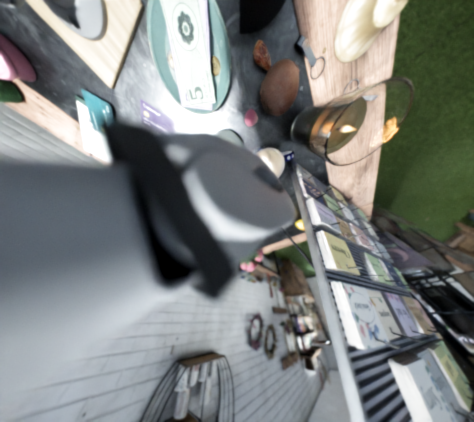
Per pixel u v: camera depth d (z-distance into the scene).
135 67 0.205
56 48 0.189
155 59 0.189
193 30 0.175
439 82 0.741
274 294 2.298
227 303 1.281
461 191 1.395
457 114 0.857
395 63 0.691
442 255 0.458
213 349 0.946
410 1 0.553
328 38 0.181
